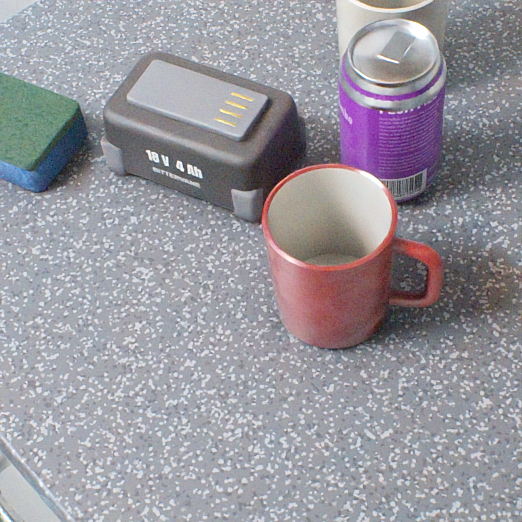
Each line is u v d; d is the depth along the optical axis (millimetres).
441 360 719
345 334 712
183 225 794
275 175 783
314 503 671
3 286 775
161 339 742
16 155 798
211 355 733
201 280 766
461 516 660
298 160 820
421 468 678
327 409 705
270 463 687
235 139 757
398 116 712
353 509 667
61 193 818
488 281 749
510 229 772
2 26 919
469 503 664
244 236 785
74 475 692
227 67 877
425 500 667
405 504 667
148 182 818
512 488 668
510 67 855
